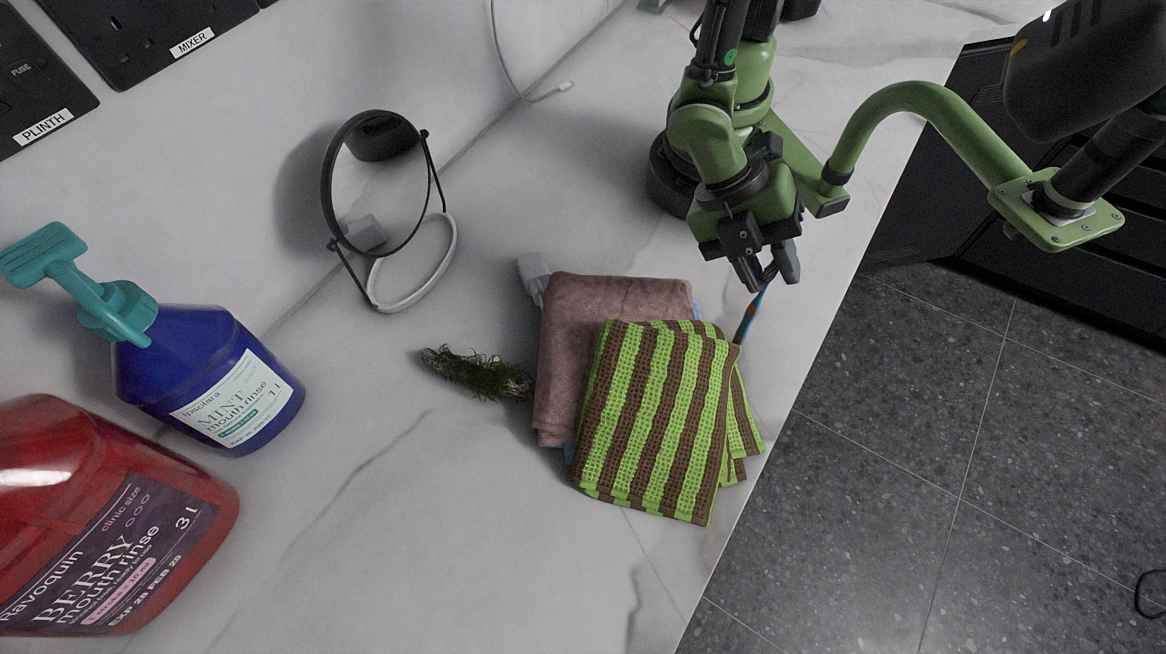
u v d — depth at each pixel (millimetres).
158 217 532
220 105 533
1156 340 1716
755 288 559
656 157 807
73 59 427
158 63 466
